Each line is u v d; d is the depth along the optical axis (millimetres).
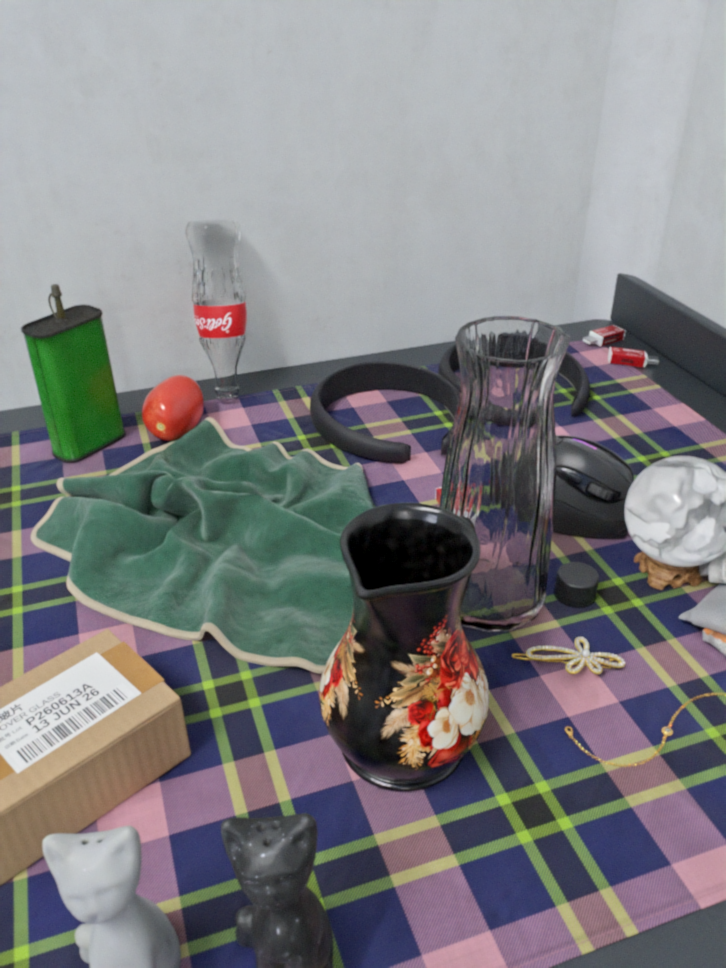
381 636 430
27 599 620
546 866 445
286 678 555
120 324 856
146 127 767
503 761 500
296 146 820
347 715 456
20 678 488
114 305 844
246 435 814
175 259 840
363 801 478
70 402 745
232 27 747
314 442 802
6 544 675
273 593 618
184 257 841
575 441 683
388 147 850
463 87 843
